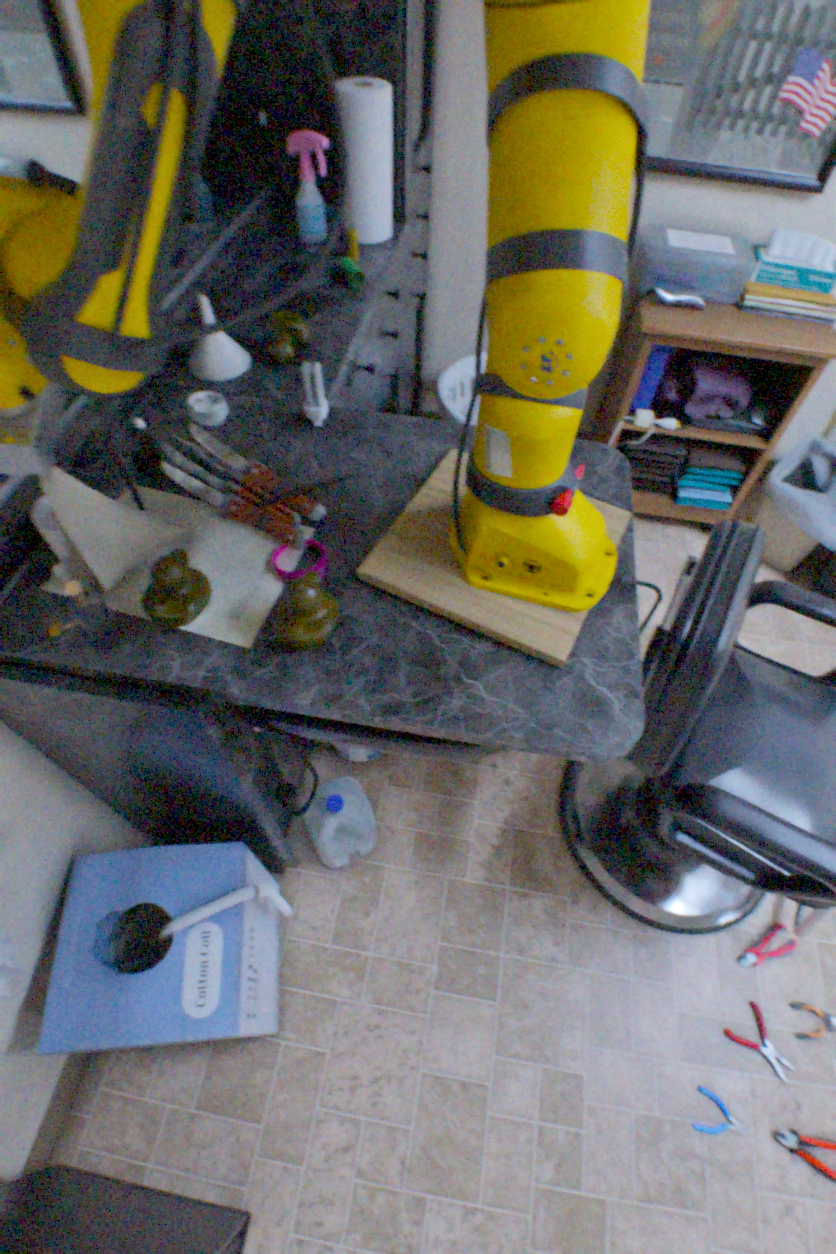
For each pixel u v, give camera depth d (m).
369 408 1.354
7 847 0.895
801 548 1.953
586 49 0.355
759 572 2.068
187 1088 1.199
